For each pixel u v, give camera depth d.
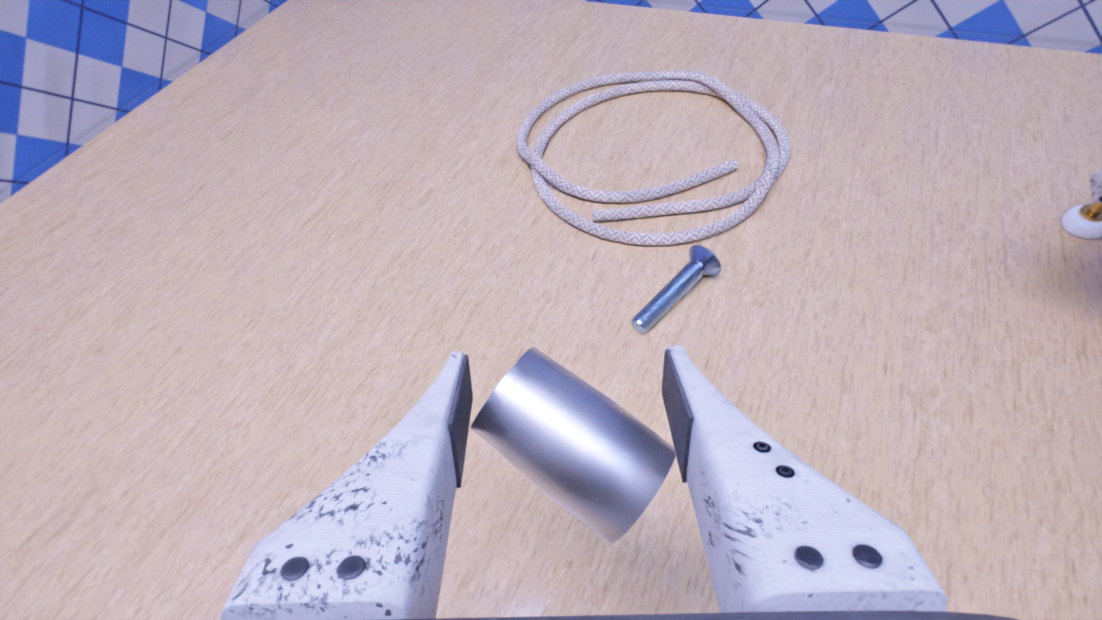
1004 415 0.311
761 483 0.116
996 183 0.418
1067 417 0.307
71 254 0.459
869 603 0.097
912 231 0.397
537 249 0.417
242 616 0.098
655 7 0.624
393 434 0.134
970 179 0.423
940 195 0.415
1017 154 0.435
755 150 0.464
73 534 0.315
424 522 0.113
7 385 0.383
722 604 0.117
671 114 0.504
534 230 0.430
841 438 0.311
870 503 0.289
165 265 0.441
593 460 0.148
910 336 0.346
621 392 0.339
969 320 0.349
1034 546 0.270
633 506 0.147
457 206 0.454
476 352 0.366
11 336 0.410
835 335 0.351
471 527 0.299
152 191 0.501
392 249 0.430
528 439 0.151
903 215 0.407
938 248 0.385
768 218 0.416
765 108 0.484
